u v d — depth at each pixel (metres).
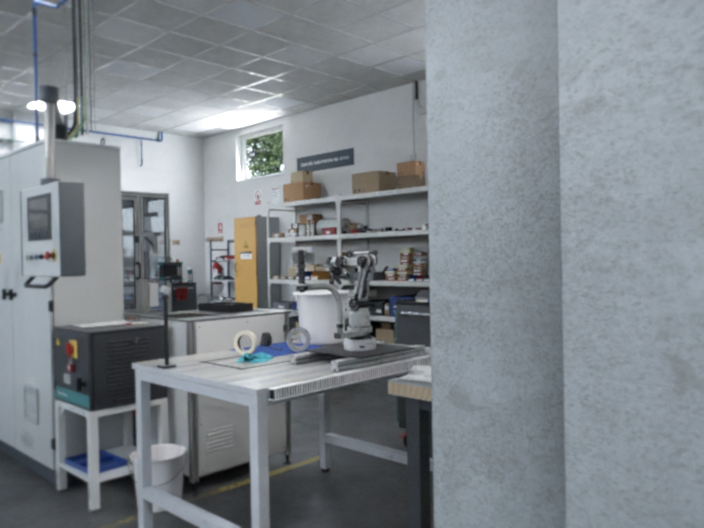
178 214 11.748
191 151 11.960
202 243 12.112
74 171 3.536
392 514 3.010
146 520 2.814
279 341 3.739
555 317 0.740
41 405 3.544
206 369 2.627
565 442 0.672
